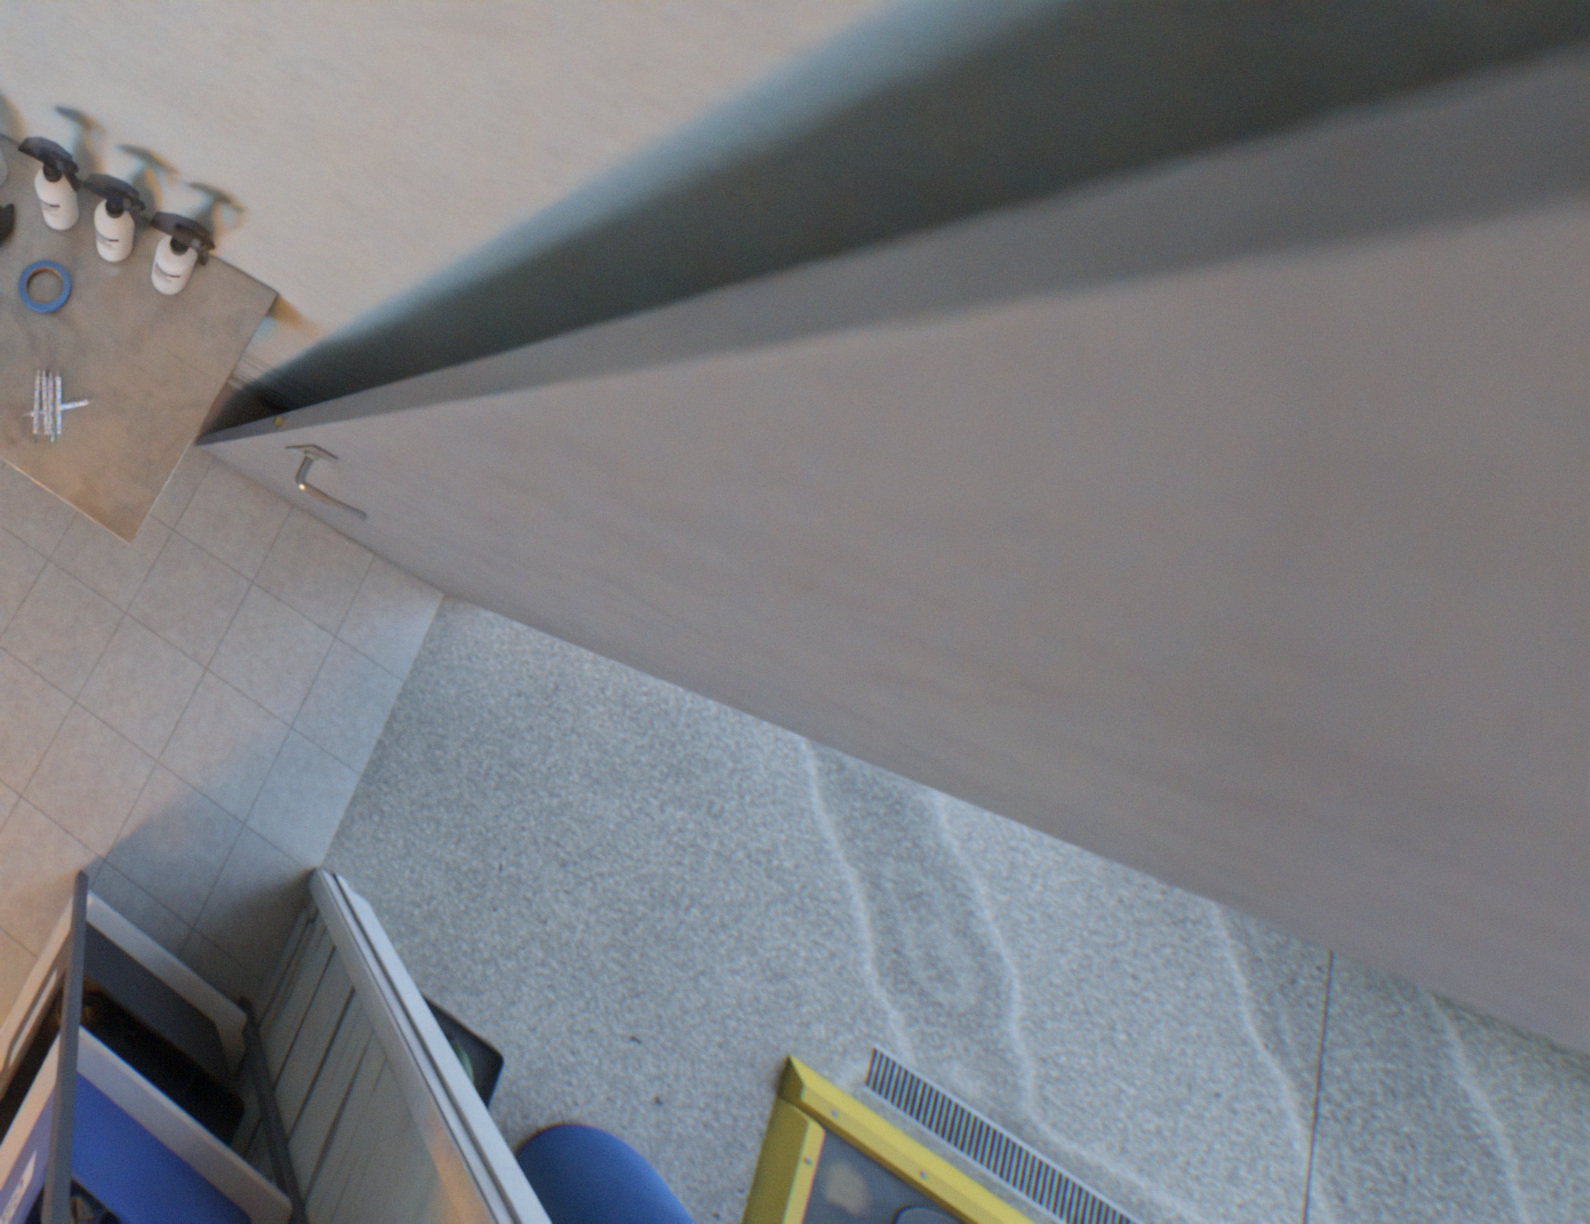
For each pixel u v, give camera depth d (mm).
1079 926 1565
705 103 410
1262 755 297
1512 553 157
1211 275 139
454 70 498
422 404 496
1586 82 109
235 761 1688
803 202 431
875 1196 1434
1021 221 177
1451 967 396
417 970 1561
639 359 293
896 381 213
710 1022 1525
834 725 700
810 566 375
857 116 368
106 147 988
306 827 1646
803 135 394
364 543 1744
